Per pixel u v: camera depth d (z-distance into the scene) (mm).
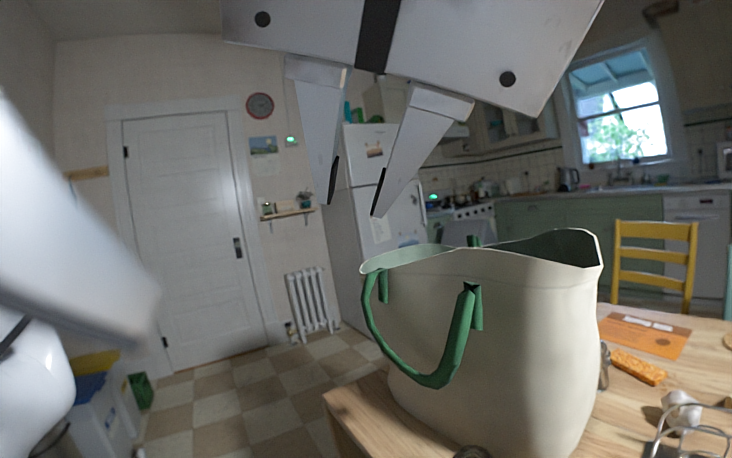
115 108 1720
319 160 157
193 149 2059
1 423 122
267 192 2350
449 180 3396
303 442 1195
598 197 1988
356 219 2020
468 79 98
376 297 486
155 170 1907
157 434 1213
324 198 180
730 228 1222
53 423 182
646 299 1759
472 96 103
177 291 1967
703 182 1377
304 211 2335
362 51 96
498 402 309
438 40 90
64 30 1392
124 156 1780
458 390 387
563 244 383
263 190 2333
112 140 1725
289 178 2448
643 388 358
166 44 1914
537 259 281
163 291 1909
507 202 2768
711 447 202
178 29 1911
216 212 2139
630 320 562
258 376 1833
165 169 1946
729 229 1194
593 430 322
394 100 2646
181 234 2004
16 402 146
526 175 3078
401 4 83
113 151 1731
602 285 2081
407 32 89
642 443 264
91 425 835
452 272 383
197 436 1227
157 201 1918
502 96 100
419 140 137
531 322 281
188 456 1078
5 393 141
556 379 258
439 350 399
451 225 2200
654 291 1704
